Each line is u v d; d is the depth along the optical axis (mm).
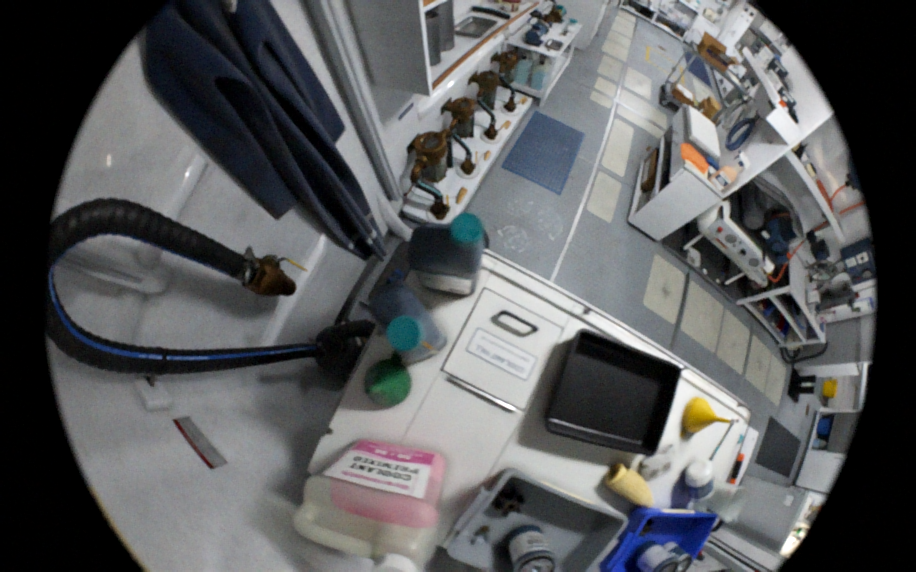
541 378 495
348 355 1152
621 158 1875
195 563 133
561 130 1924
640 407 472
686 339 1580
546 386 490
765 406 1416
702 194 1085
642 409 471
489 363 499
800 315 1184
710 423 395
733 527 987
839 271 684
